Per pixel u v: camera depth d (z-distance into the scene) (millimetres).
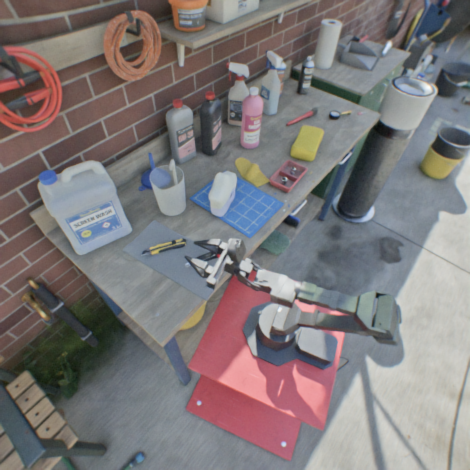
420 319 1793
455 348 1690
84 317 1500
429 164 2537
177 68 1145
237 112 1419
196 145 1369
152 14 949
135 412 1458
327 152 1364
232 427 1421
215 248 847
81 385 1522
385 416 1474
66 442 1025
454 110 3300
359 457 1370
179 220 1094
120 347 1647
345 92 1702
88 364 1586
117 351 1633
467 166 2704
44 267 1142
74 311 1416
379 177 1932
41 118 788
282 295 730
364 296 701
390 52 1992
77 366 1578
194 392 1509
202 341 975
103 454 1347
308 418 850
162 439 1393
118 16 802
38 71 733
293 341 939
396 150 1766
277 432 1413
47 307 1239
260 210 1132
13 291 1084
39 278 1150
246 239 1049
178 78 1175
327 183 2182
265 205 1148
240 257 726
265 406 1480
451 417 1485
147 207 1128
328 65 1784
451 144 2306
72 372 1536
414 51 2429
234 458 1356
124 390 1517
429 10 2276
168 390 1524
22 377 1145
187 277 947
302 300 735
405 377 1589
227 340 979
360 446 1395
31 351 1321
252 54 1455
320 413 859
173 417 1451
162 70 1097
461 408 1511
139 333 1537
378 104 2106
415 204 2384
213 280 755
